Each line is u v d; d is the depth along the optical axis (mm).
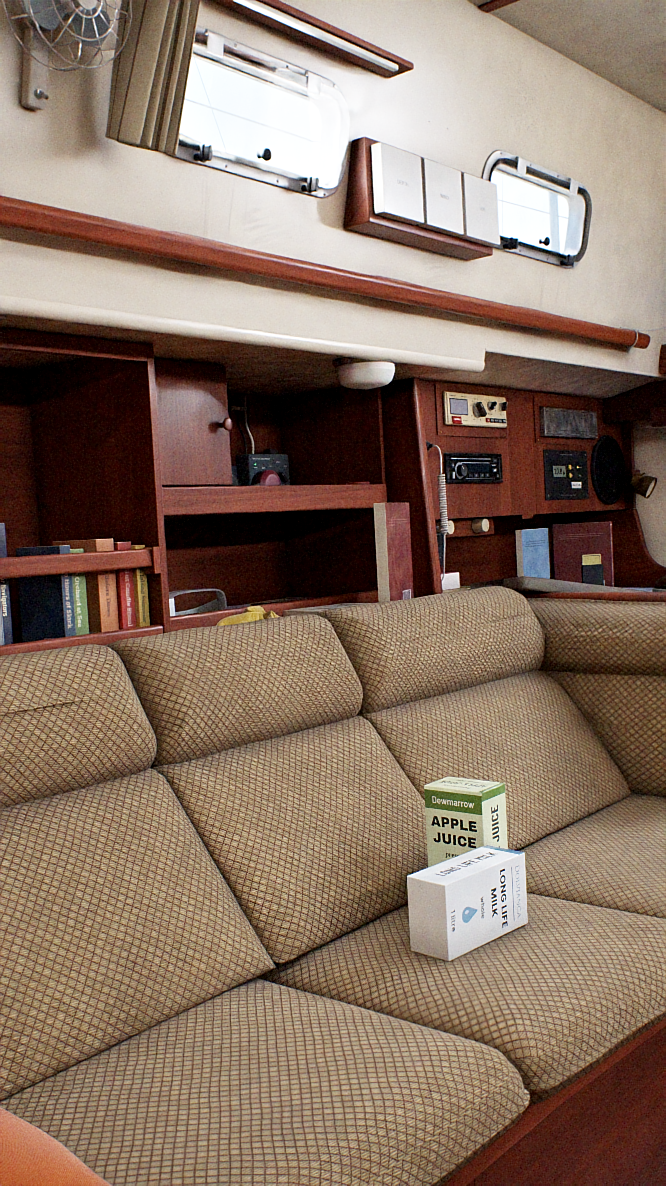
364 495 2567
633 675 2180
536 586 2415
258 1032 1217
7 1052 1119
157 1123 1044
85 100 1602
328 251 2042
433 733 1902
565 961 1376
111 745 1439
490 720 2023
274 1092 1093
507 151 2406
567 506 3174
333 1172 977
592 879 1678
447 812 1583
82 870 1313
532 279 2575
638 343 2913
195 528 2649
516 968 1357
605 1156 1402
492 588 2285
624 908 1597
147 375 1945
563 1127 1322
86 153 1619
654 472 3440
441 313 2337
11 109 1518
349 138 2028
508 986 1308
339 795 1654
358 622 1898
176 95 1582
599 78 2631
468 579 3289
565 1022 1253
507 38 2331
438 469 2696
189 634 1646
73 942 1241
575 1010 1274
